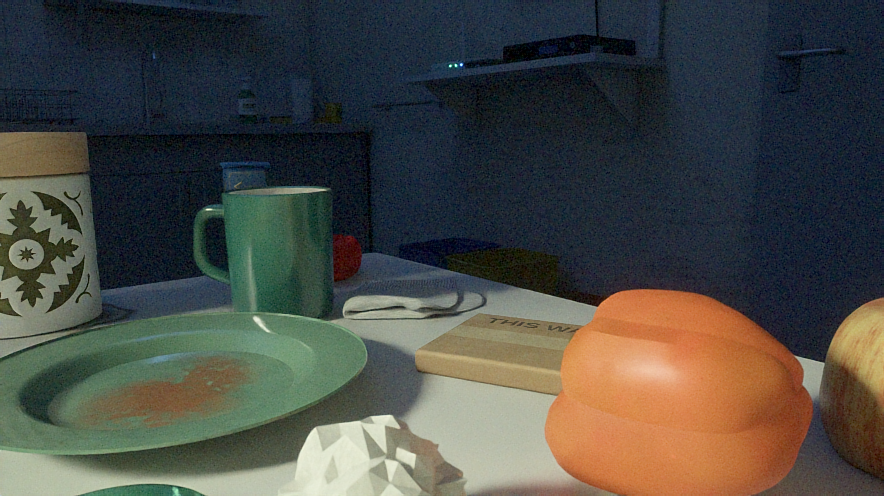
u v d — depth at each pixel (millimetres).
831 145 1439
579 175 2167
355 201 3124
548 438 262
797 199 1510
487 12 2420
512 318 445
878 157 1369
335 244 619
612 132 2045
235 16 3113
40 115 2804
